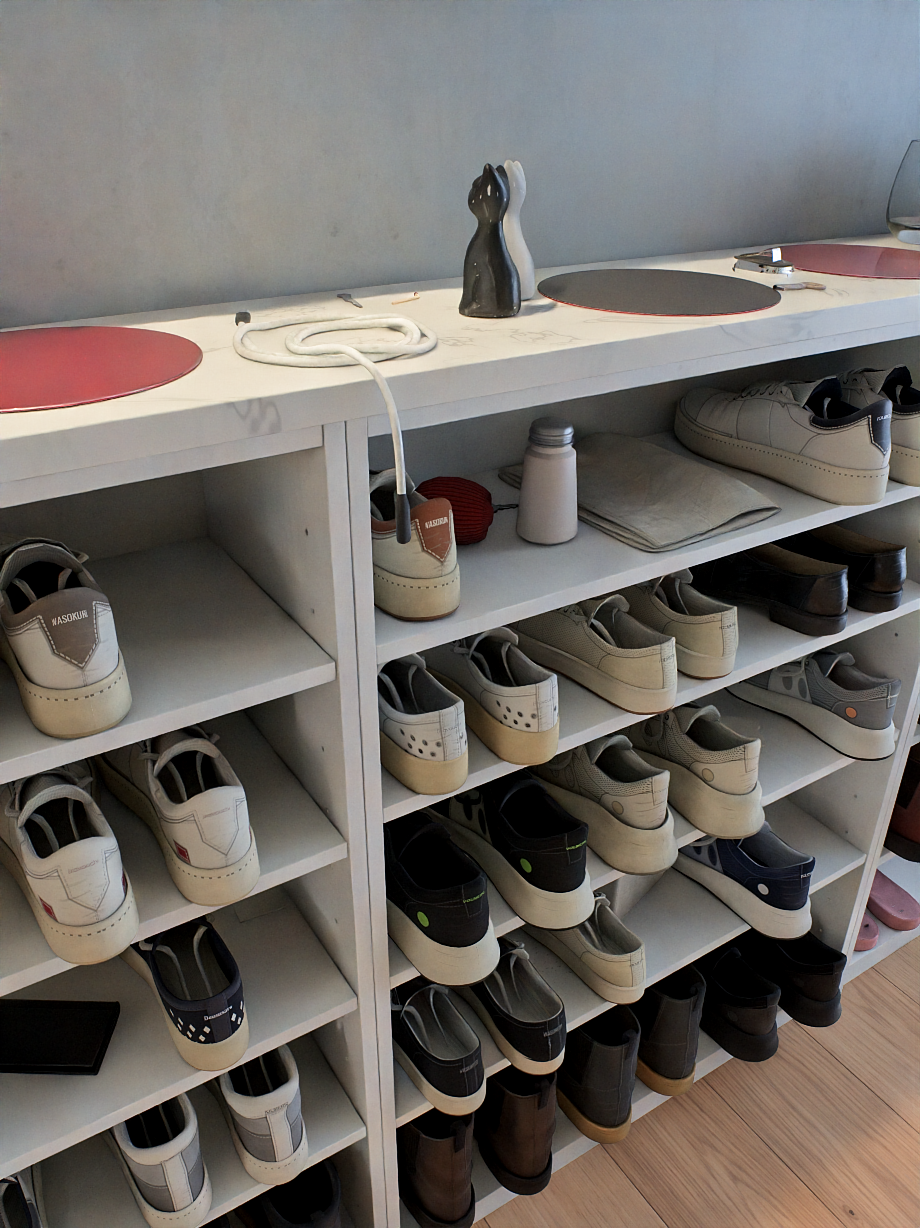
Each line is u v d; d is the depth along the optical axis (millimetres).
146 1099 810
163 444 584
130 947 906
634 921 1258
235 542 867
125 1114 804
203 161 802
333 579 697
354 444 661
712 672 985
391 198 902
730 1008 1344
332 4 805
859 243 1191
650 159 1037
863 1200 1249
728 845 1263
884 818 1347
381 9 828
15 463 543
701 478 975
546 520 889
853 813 1370
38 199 750
